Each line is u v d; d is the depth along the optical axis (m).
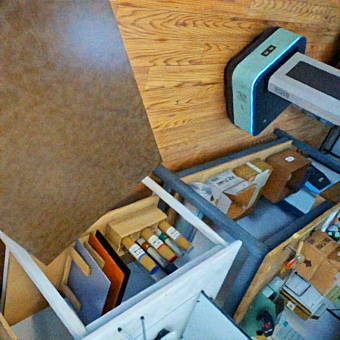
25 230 1.234
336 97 2.046
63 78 1.018
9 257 1.599
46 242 1.341
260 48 2.301
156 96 2.041
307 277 2.286
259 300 2.139
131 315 1.392
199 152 2.718
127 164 1.424
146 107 2.031
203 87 2.308
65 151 1.166
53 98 1.030
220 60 2.280
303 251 2.275
